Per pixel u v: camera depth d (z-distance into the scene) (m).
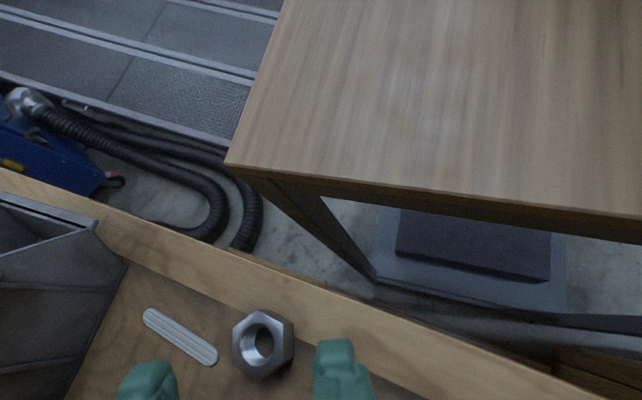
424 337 0.150
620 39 0.164
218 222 1.269
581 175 0.146
